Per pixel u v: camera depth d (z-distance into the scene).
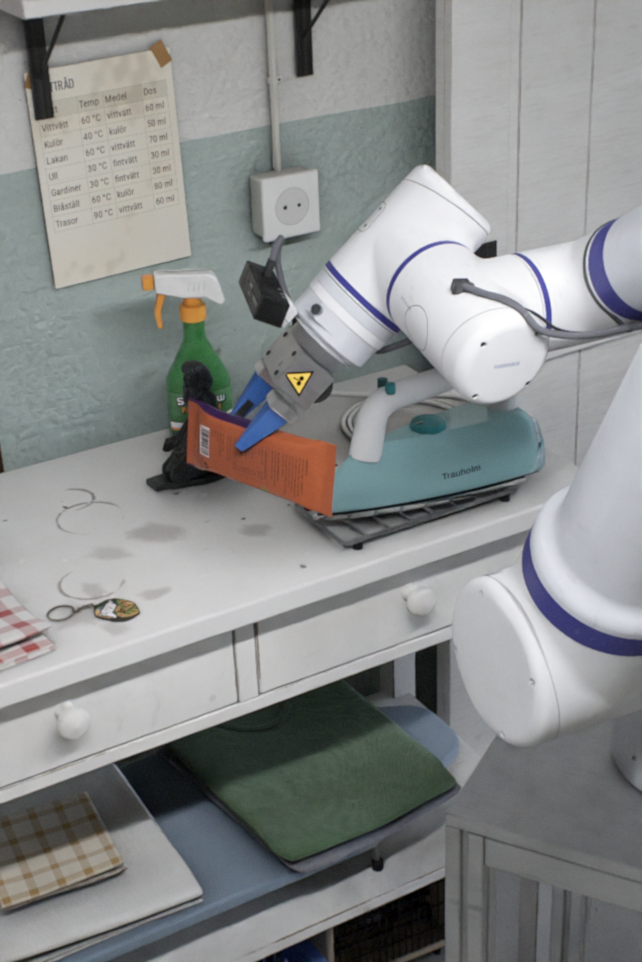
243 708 1.701
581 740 1.581
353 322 1.500
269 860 1.891
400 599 1.758
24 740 1.568
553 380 2.252
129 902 1.797
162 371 2.073
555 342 1.457
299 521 1.754
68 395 2.014
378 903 1.951
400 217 1.483
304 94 2.020
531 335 1.386
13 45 1.801
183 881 1.827
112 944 1.774
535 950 2.144
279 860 1.890
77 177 1.897
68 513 1.792
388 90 2.081
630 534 1.176
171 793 2.013
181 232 1.999
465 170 1.999
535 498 1.782
